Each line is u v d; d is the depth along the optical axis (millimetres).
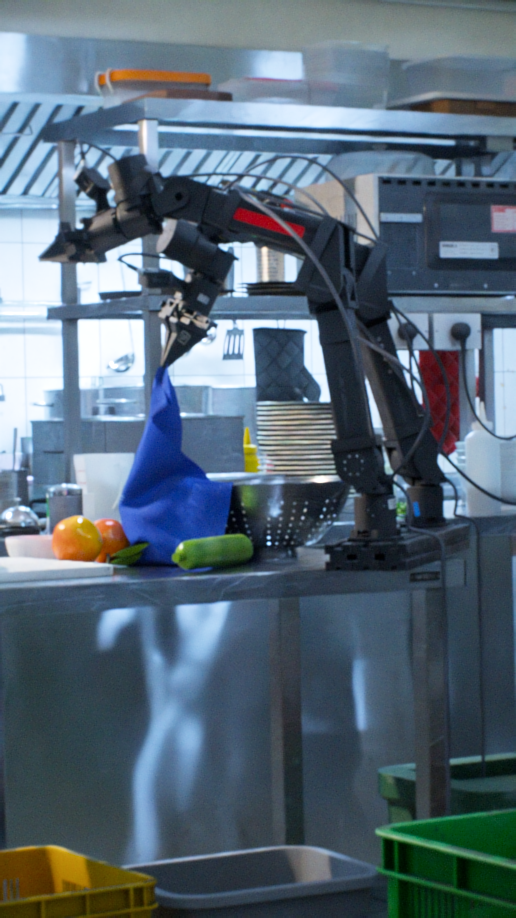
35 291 7076
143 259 4714
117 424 5088
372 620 4927
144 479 3634
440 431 5623
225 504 3603
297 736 3955
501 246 5150
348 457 3385
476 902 2255
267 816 4803
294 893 3551
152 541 3564
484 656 5071
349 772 4901
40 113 6564
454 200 5096
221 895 3494
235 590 3375
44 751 4552
